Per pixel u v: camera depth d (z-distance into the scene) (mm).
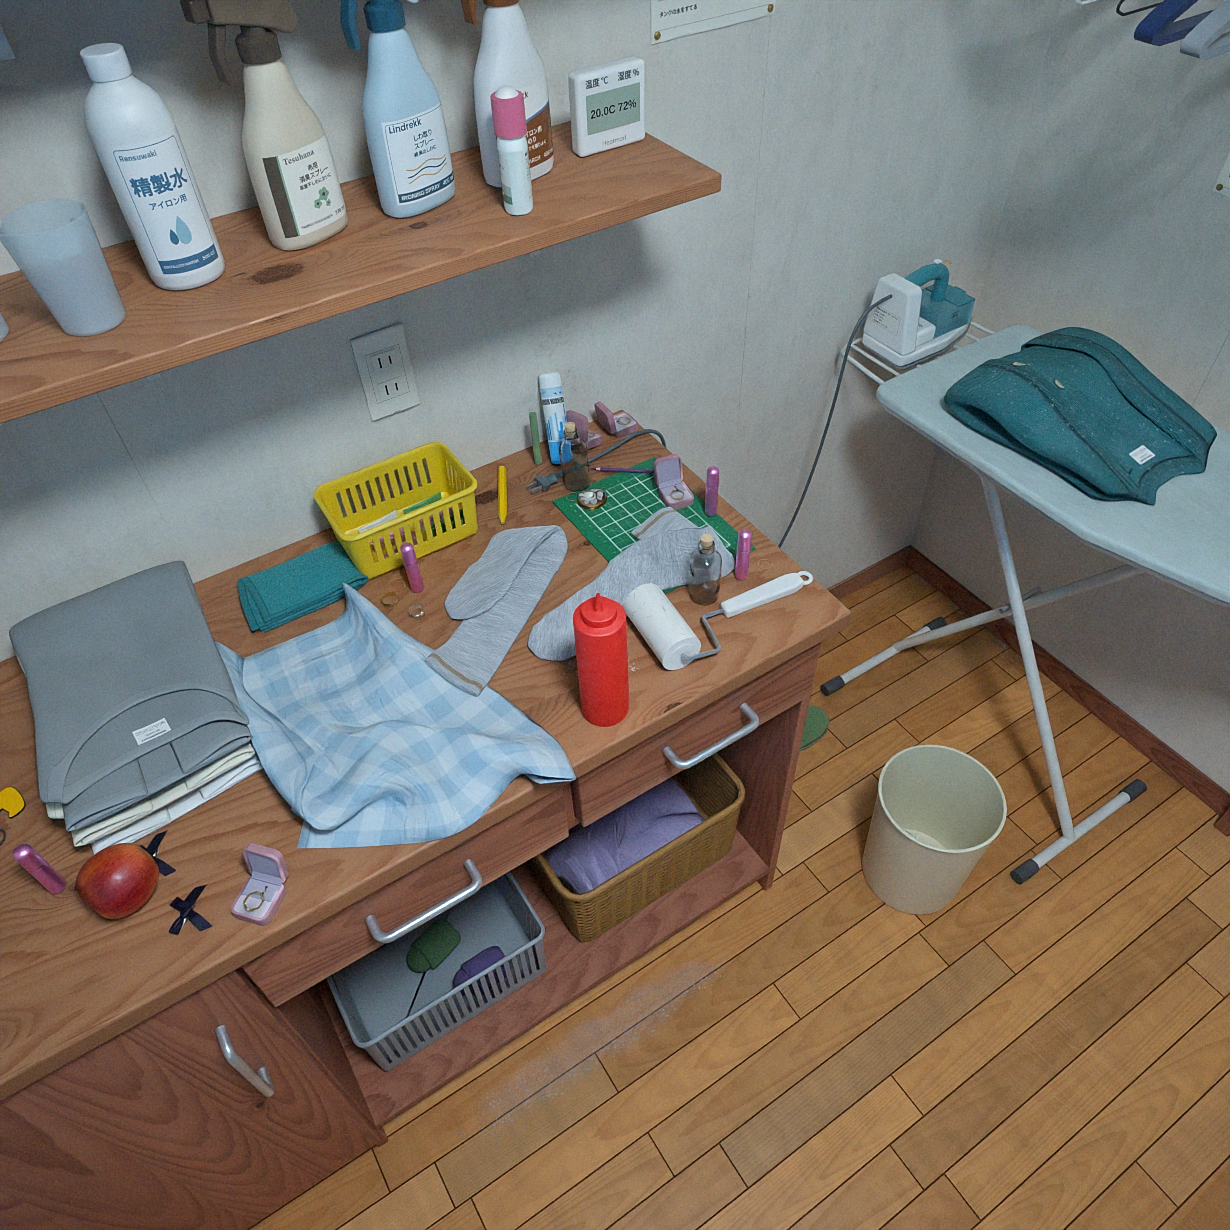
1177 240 1449
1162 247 1473
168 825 983
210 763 983
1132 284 1541
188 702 995
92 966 883
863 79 1328
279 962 968
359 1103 1357
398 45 853
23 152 849
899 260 1616
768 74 1235
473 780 987
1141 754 1940
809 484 1893
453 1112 1519
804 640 1136
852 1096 1517
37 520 1067
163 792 971
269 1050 1062
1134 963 1648
